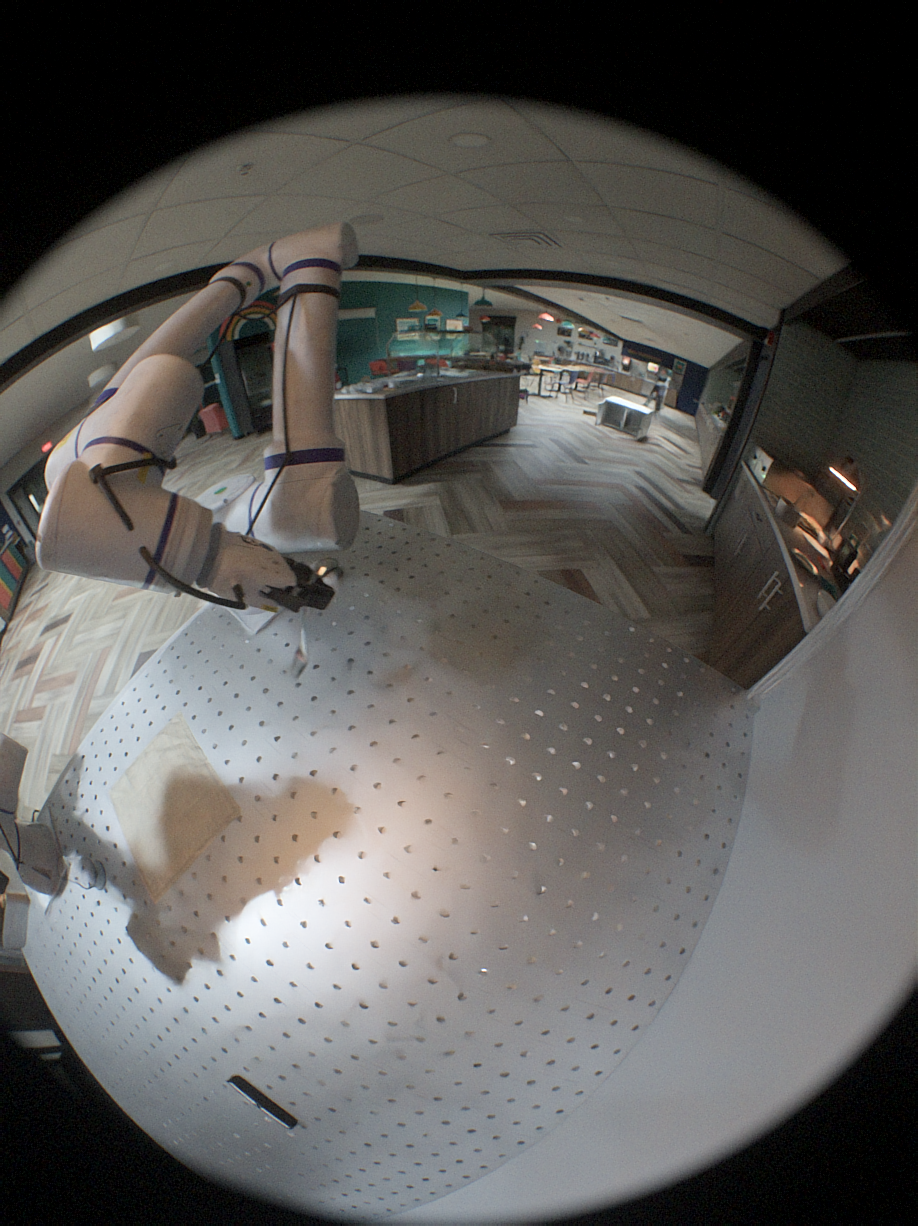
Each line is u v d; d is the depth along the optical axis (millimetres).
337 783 489
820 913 119
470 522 2228
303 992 286
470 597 714
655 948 307
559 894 384
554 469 2872
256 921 348
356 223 694
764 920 202
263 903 367
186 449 5143
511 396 3048
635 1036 211
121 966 216
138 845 382
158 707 558
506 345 3702
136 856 369
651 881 376
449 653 630
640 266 956
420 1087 188
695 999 196
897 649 142
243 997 260
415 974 320
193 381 177
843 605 272
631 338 6481
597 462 3107
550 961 323
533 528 2193
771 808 334
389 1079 196
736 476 1770
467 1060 224
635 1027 227
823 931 96
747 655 991
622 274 1285
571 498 2500
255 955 312
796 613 692
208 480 3318
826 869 152
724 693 561
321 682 596
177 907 333
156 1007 188
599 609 695
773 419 1172
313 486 481
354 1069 204
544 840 434
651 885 372
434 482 2629
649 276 1100
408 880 405
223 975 277
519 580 746
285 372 343
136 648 1649
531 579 748
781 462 1167
